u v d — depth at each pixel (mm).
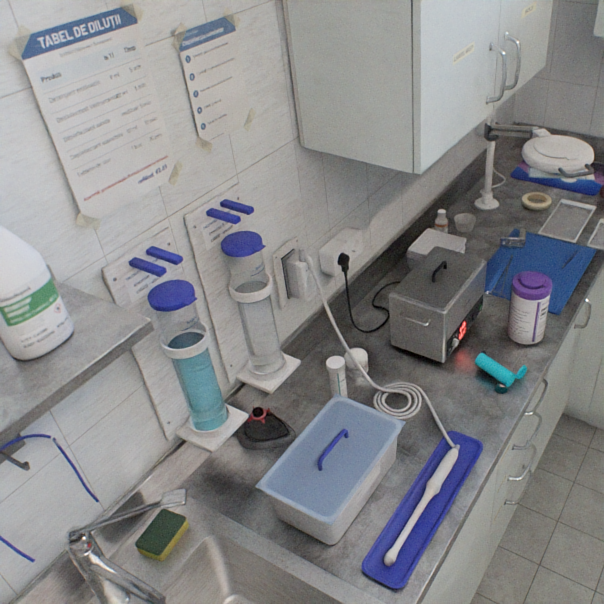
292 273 1567
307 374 1731
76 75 958
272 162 1438
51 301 867
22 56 881
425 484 1444
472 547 1774
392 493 1430
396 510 1384
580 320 2307
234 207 1286
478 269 1768
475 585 2012
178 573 1303
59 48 923
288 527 1368
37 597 1179
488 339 1829
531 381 1695
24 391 831
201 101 1188
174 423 1385
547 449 2644
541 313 1741
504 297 1975
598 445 2656
